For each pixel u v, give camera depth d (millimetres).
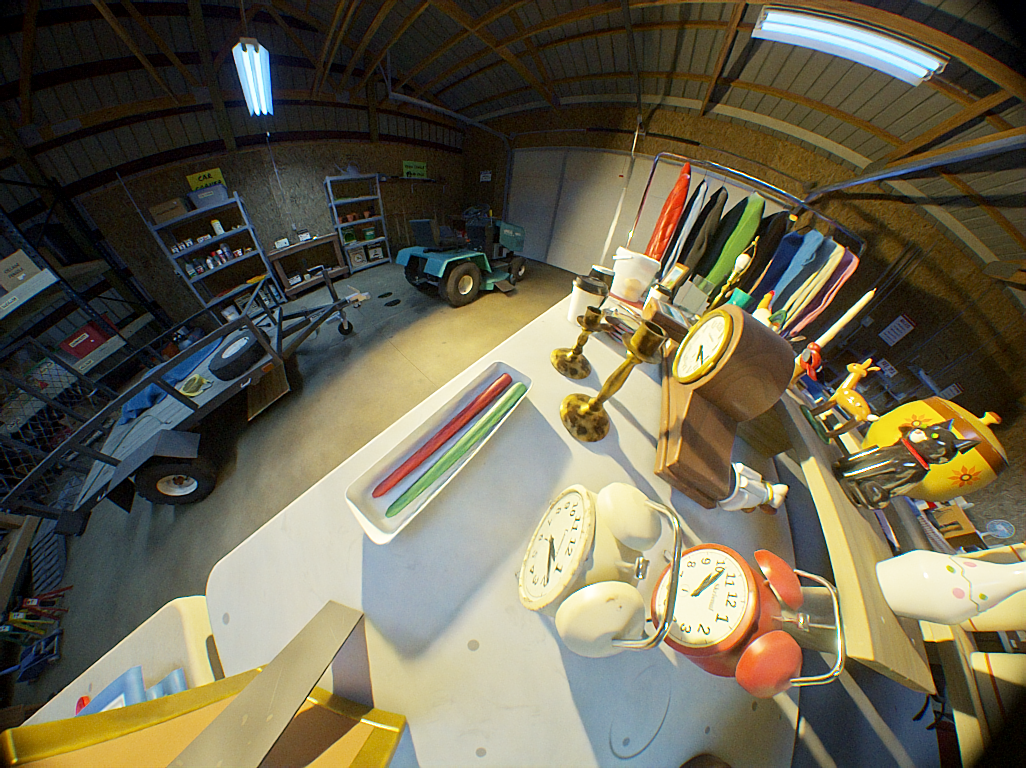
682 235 652
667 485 179
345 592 90
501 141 2514
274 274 1952
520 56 875
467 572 125
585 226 2737
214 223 807
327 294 2242
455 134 2719
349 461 188
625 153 1549
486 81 1428
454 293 1732
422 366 1308
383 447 209
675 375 251
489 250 2126
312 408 961
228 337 819
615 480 192
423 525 153
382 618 82
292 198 1566
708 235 550
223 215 930
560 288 2644
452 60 1034
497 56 939
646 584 101
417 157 2551
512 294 2287
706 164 412
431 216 3743
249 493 508
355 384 1141
